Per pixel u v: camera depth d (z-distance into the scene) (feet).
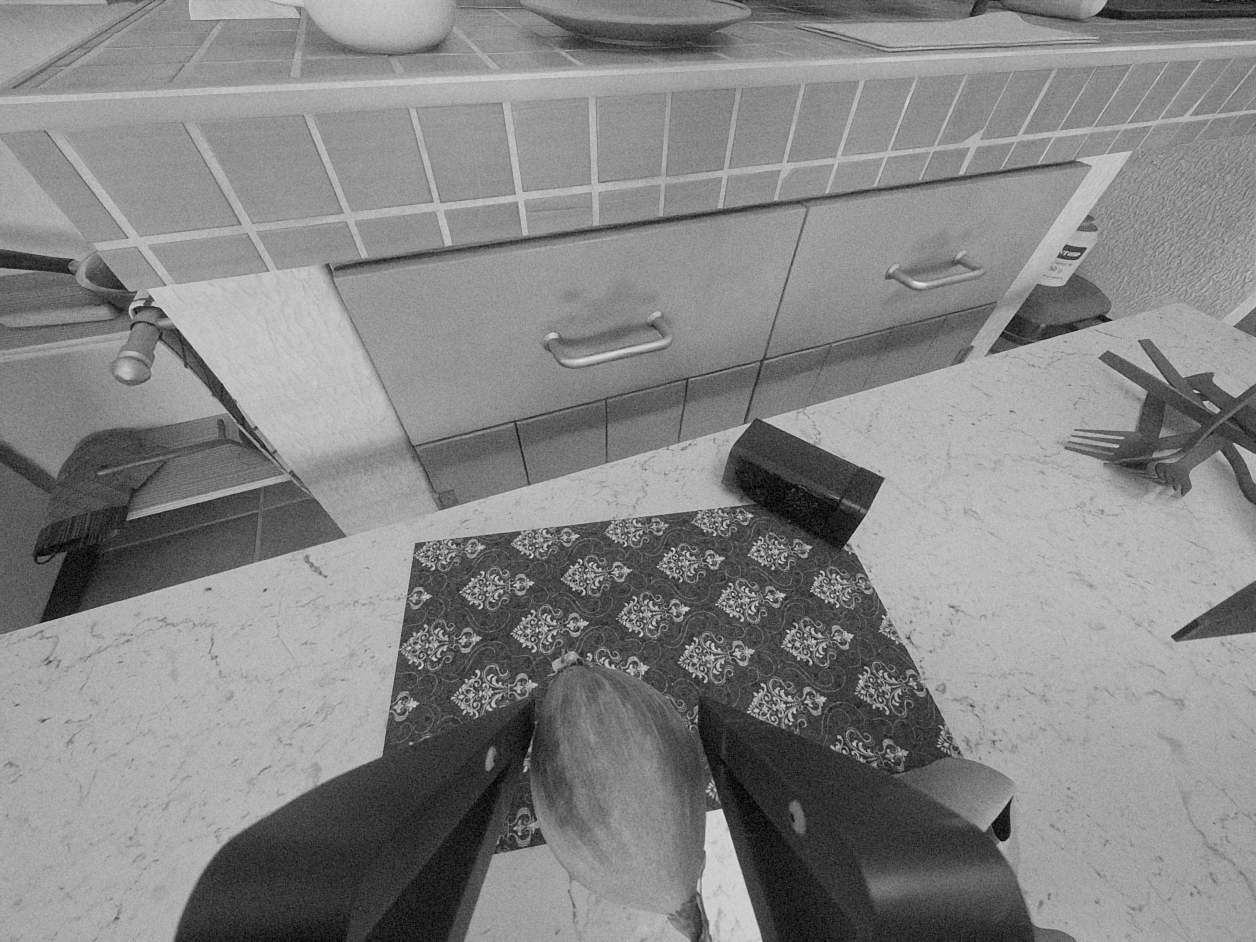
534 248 1.093
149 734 0.814
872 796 0.236
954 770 0.669
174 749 0.801
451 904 0.277
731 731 0.342
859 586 1.027
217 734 0.818
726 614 0.976
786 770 0.268
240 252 0.899
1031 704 0.895
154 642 0.914
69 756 0.790
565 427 1.548
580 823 0.335
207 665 0.890
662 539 1.088
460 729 0.332
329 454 1.352
